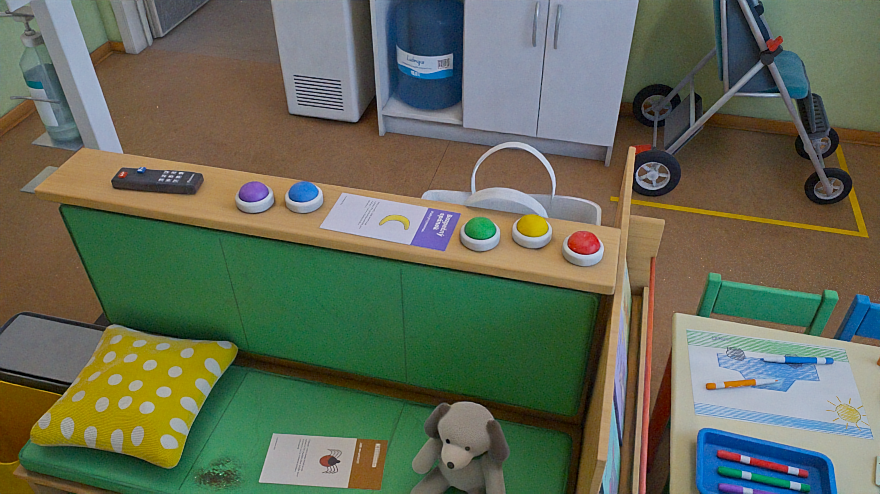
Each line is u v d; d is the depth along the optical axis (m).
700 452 1.179
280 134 2.920
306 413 1.341
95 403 1.246
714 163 2.761
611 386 0.943
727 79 2.336
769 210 2.537
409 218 1.176
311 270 1.215
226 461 1.262
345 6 2.637
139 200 1.214
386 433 1.307
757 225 2.473
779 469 1.175
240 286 1.288
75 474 1.255
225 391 1.380
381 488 1.224
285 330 1.338
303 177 2.691
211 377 1.336
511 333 1.193
